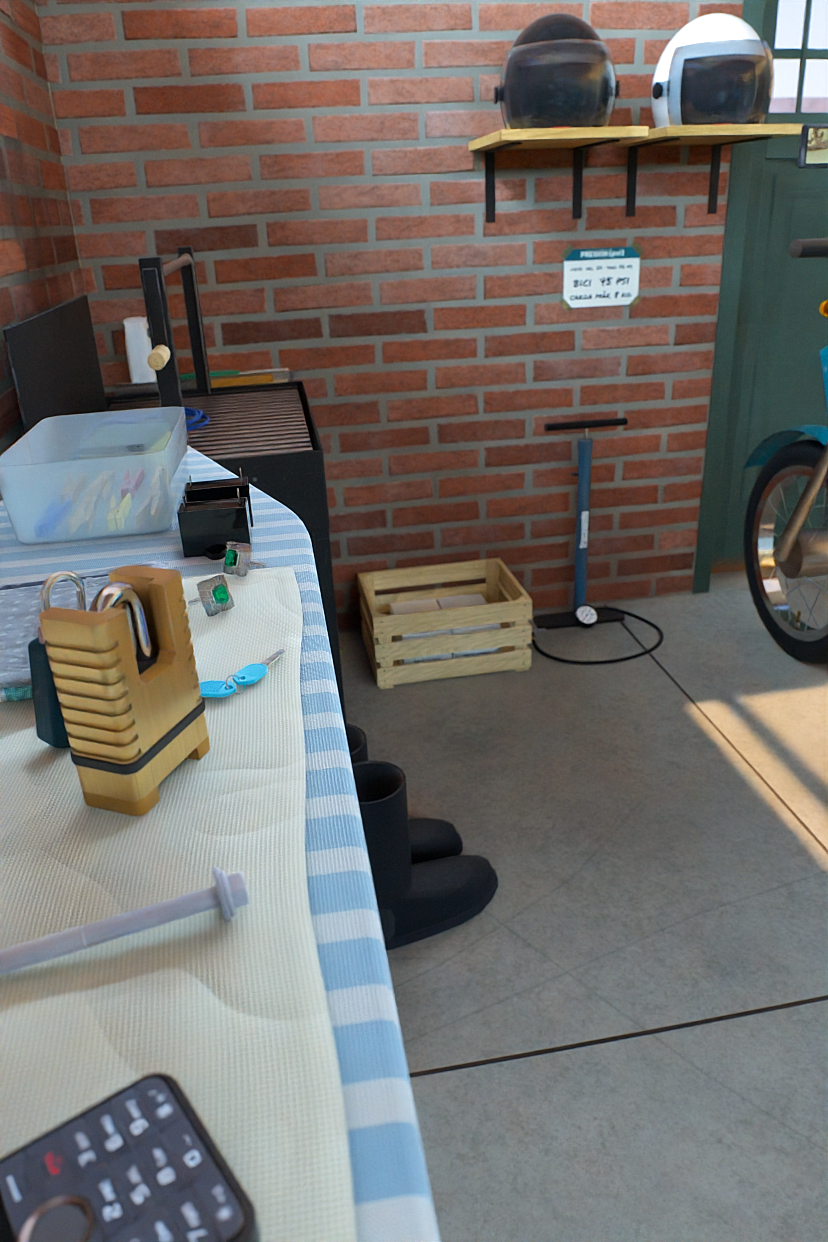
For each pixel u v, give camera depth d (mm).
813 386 2557
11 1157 214
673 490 2493
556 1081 1187
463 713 2080
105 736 347
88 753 357
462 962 1388
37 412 1320
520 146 1963
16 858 342
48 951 286
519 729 2005
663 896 1499
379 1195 218
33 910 315
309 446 1427
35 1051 260
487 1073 1204
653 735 1956
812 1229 989
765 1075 1176
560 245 2165
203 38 1865
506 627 2410
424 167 2041
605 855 1602
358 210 2060
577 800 1755
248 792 374
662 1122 1123
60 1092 246
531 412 2334
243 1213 202
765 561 2351
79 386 1629
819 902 1465
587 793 1775
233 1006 271
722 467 2612
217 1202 203
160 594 361
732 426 2562
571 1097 1164
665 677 2191
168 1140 218
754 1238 984
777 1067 1186
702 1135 1104
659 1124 1121
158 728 365
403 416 2279
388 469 2336
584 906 1487
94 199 1958
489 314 2208
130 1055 257
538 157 2073
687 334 2311
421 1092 1181
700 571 2615
